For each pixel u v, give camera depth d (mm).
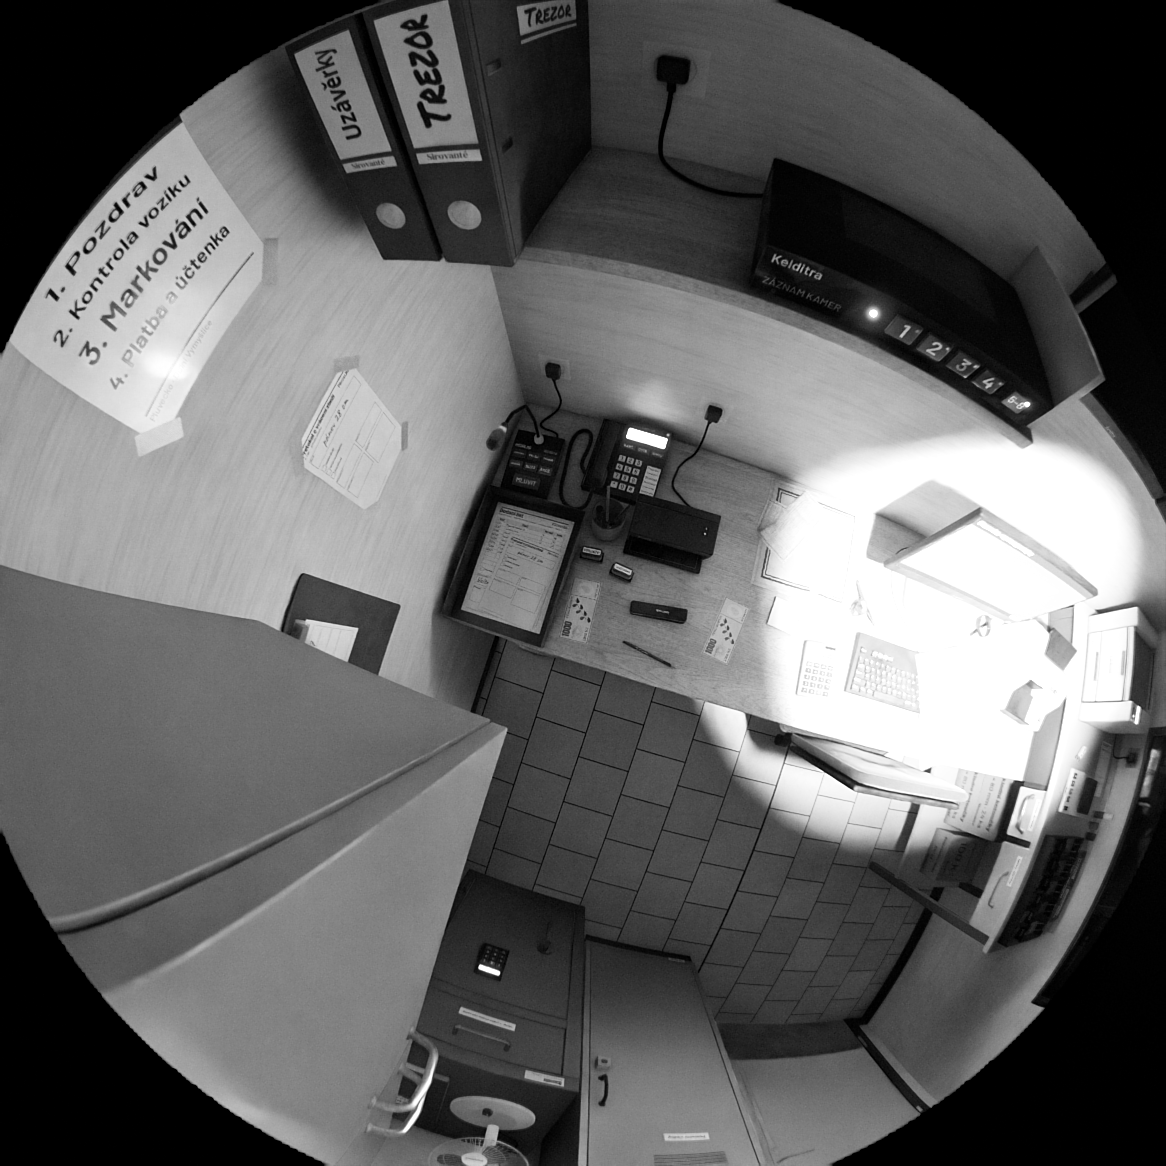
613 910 1585
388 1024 218
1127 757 634
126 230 113
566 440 1122
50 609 134
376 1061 197
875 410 711
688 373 839
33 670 82
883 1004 1302
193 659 215
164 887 58
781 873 1582
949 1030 758
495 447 758
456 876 360
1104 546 597
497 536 1080
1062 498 594
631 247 349
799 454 969
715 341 720
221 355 280
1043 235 183
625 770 1689
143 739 108
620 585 1054
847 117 228
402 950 220
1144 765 505
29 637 95
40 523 150
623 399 1013
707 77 249
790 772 1659
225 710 174
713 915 1562
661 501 956
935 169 227
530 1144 550
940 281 272
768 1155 465
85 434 174
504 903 1446
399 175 247
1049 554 590
